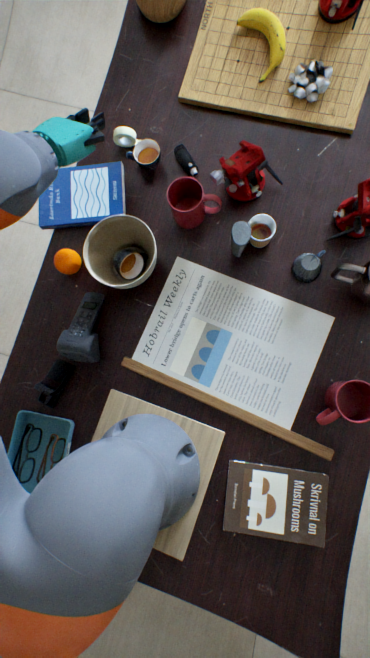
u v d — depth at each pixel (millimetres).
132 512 457
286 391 863
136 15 1056
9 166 599
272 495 825
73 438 909
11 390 943
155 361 906
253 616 813
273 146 959
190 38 1029
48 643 442
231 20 1001
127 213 977
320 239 912
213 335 900
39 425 919
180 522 843
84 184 976
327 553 814
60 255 916
